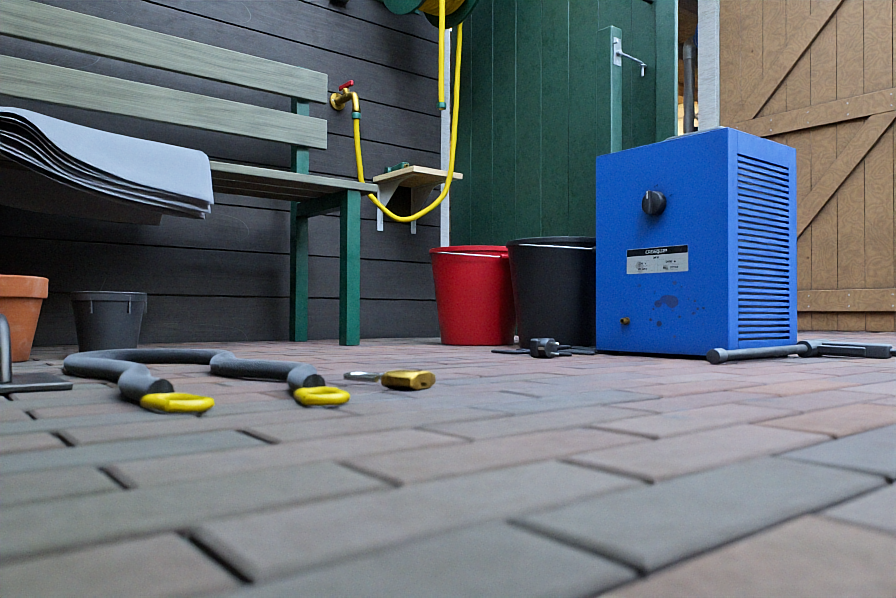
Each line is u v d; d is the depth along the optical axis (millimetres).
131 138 1468
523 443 445
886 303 3053
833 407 638
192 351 1121
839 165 3211
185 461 385
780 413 580
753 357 1237
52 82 1643
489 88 2375
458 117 2510
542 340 1316
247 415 561
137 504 296
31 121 1246
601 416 565
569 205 2074
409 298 2451
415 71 2480
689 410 599
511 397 696
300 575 217
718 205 1253
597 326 1465
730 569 224
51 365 1116
